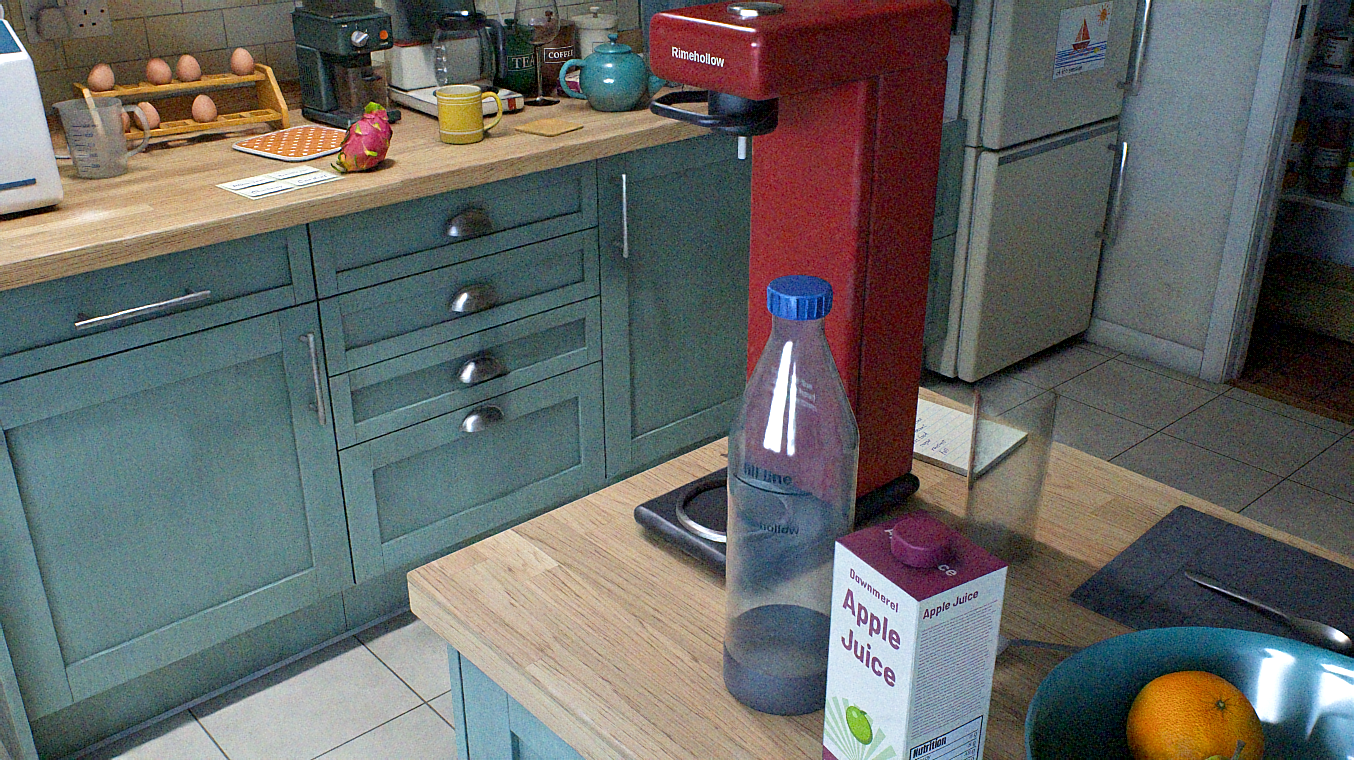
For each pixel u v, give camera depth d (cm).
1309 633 93.0
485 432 243.5
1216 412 332.0
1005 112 308.7
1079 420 328.0
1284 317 385.7
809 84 86.8
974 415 127.8
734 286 278.0
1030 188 327.3
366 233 212.1
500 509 251.5
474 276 228.9
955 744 72.0
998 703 87.1
